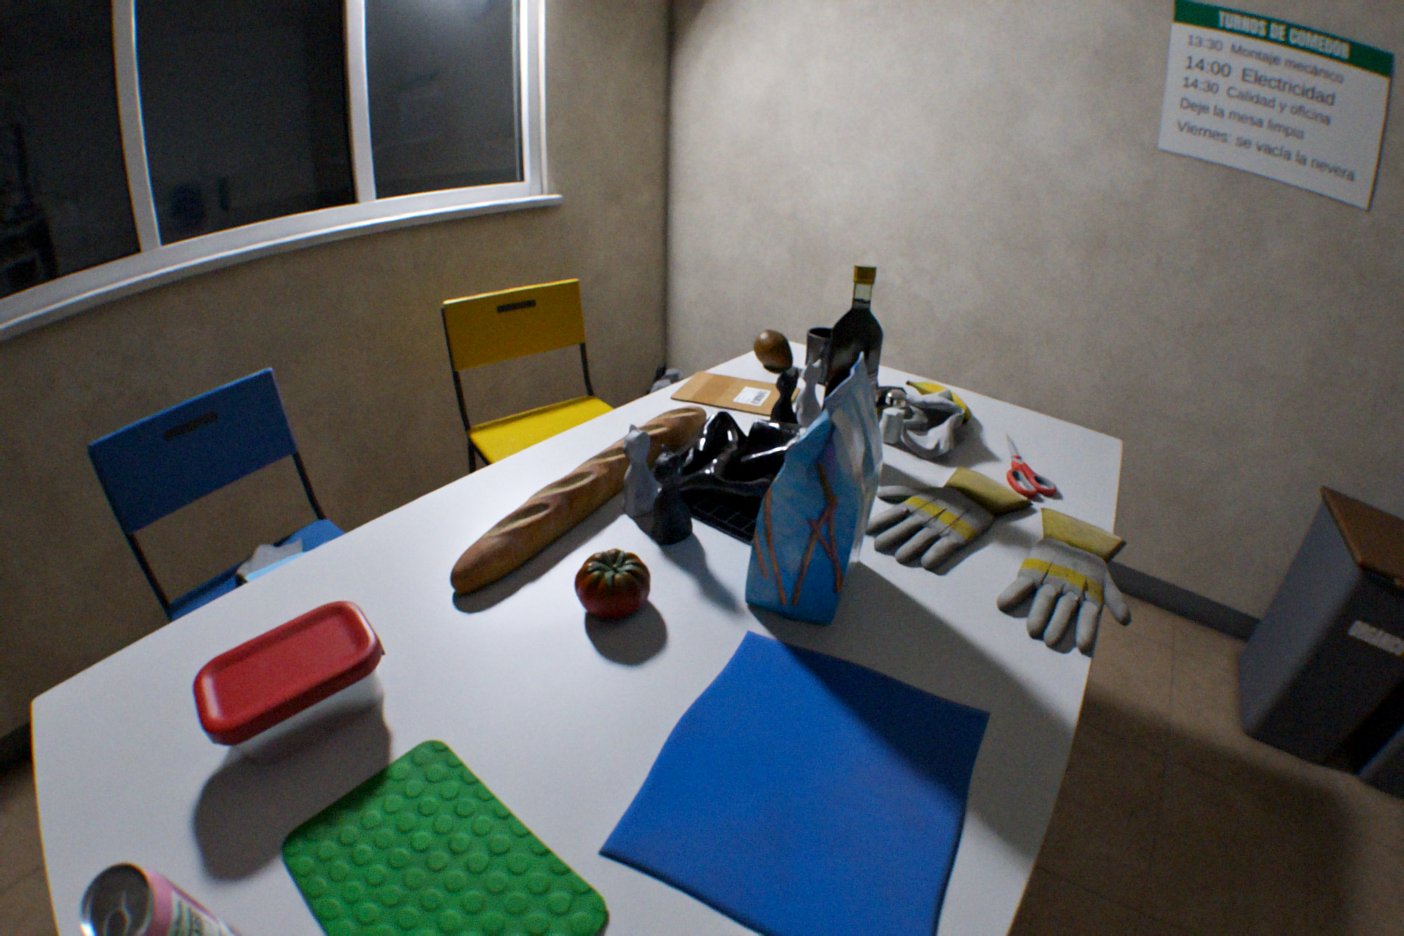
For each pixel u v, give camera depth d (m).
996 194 1.485
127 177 0.837
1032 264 1.503
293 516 1.432
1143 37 1.044
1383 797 0.831
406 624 0.543
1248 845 0.858
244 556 1.332
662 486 0.657
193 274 0.994
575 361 2.140
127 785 0.323
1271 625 1.194
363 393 1.509
